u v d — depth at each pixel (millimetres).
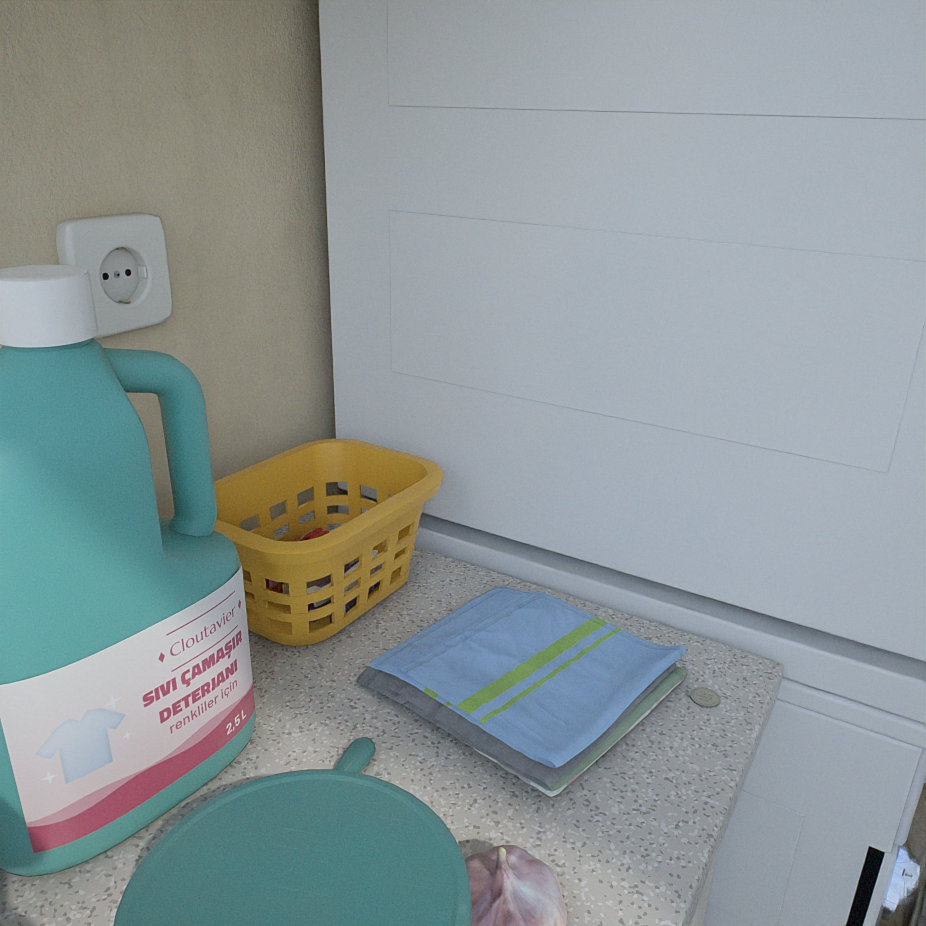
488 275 664
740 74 525
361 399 777
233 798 364
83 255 555
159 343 642
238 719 502
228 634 477
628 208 590
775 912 724
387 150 675
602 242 607
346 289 743
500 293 664
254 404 747
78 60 537
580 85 578
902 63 480
